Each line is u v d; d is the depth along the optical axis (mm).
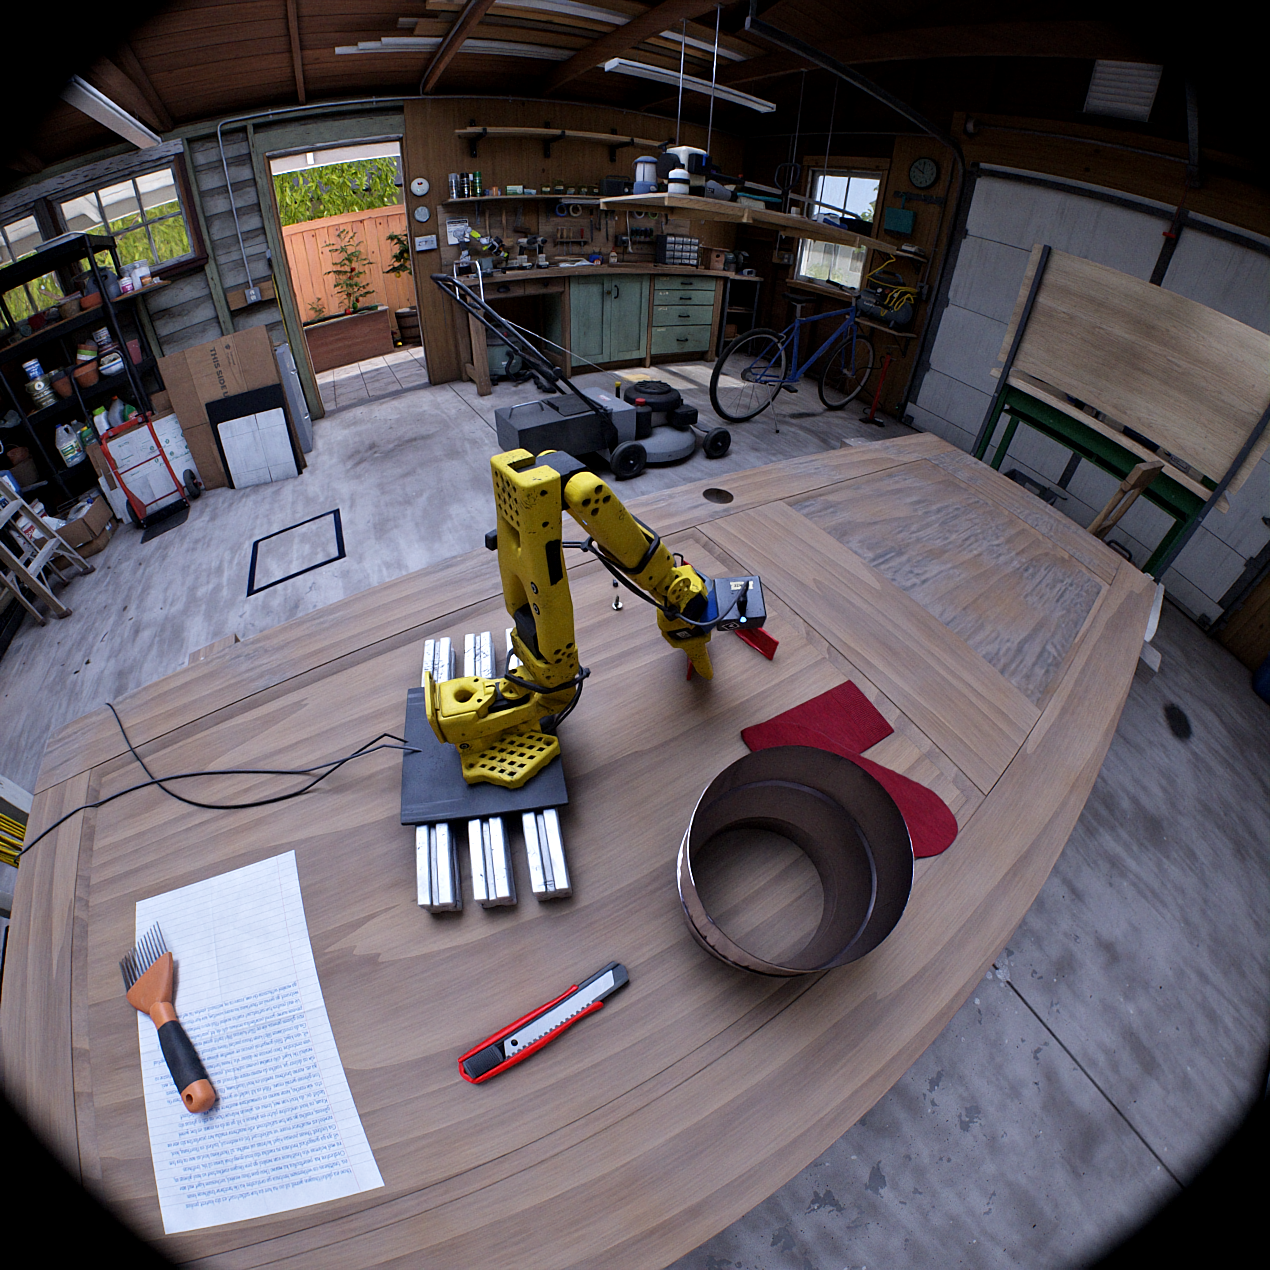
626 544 307
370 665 511
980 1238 369
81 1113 129
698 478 2330
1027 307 1221
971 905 325
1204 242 1013
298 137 1671
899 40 1065
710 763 447
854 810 322
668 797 421
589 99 2411
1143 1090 482
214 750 407
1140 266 1365
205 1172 141
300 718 451
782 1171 192
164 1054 183
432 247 2671
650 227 3404
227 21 779
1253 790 1008
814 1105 225
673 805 416
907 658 537
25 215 936
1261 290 884
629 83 2242
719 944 244
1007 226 1892
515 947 319
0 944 524
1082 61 972
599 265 2966
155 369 2013
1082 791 395
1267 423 663
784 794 358
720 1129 218
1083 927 822
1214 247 983
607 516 280
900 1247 394
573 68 1798
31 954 194
